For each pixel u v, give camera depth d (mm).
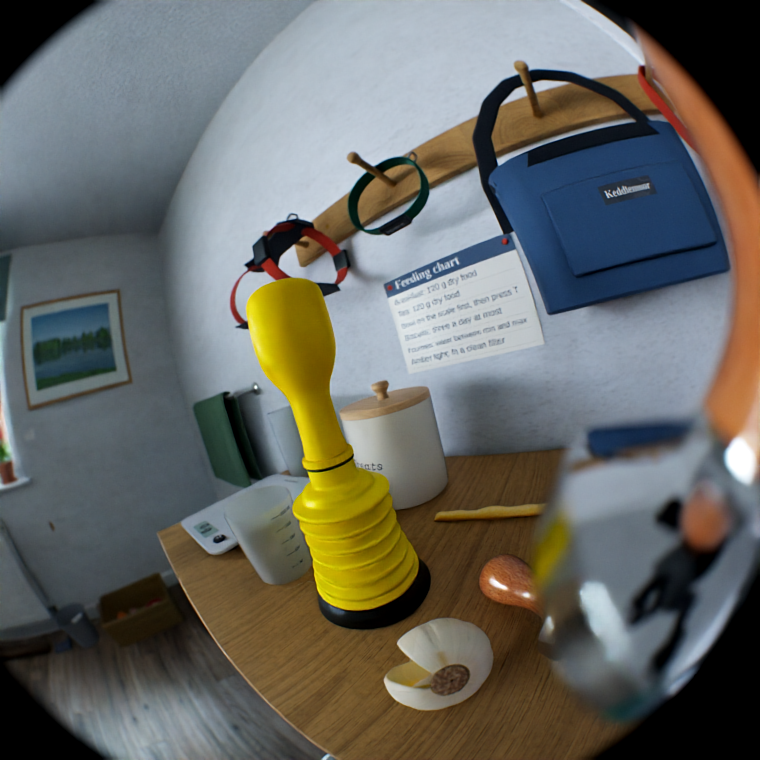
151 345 1394
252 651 130
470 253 352
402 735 52
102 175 732
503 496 261
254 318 161
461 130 282
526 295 315
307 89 445
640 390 228
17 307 714
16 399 700
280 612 175
